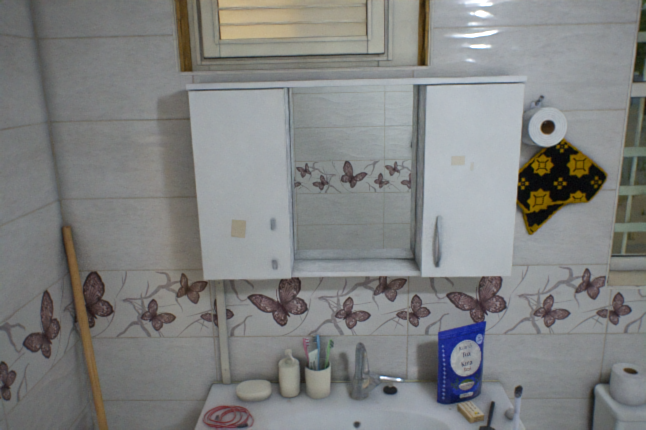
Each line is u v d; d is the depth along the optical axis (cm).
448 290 180.1
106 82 165.6
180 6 162.2
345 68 162.7
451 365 171.7
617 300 179.3
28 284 156.9
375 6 159.1
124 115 168.1
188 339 187.4
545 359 185.6
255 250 162.4
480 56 160.8
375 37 161.3
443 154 153.5
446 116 150.8
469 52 160.6
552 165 166.2
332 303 182.4
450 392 173.7
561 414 191.0
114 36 162.2
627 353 184.2
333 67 166.1
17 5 153.6
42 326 164.0
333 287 181.0
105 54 163.5
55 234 172.5
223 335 184.5
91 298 184.4
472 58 161.0
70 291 181.6
